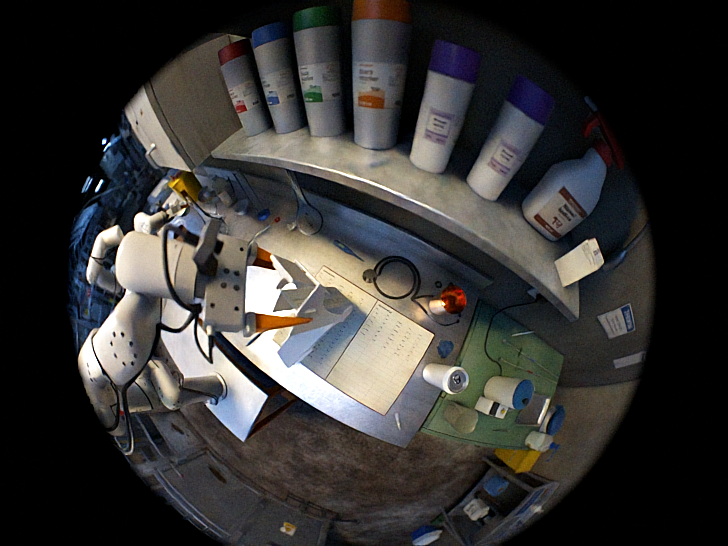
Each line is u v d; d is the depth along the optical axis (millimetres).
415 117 233
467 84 80
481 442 455
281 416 1170
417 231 533
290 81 152
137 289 101
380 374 482
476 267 513
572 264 133
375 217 563
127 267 81
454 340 521
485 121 169
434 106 120
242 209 684
